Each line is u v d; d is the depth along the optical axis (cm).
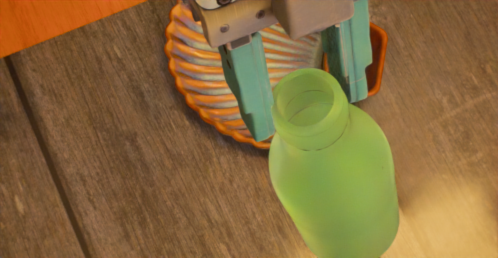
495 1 97.3
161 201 88.5
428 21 96.2
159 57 93.7
